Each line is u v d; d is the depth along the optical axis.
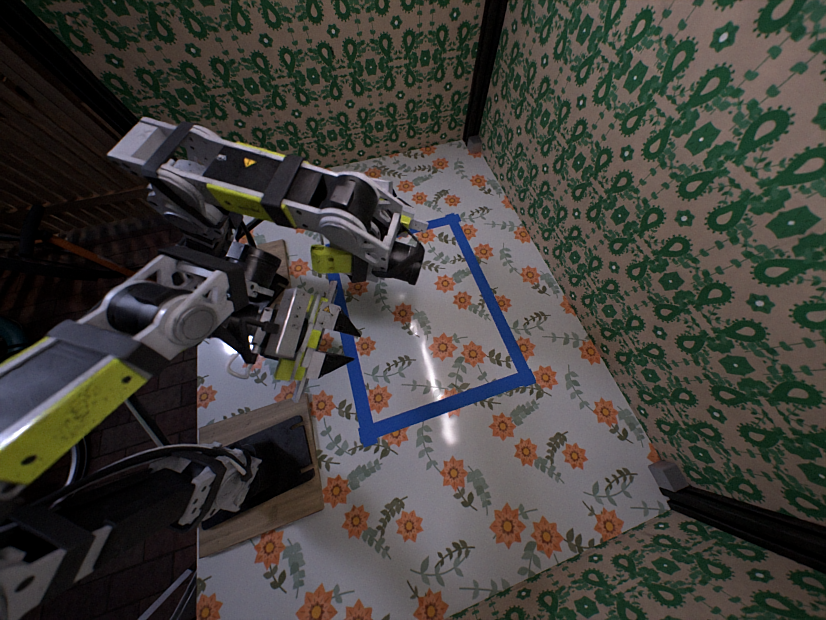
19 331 1.147
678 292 0.417
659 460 0.541
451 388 0.588
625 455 0.543
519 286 0.692
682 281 0.407
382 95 0.705
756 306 0.333
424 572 0.465
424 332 0.637
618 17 0.388
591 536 0.490
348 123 0.741
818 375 0.300
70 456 1.239
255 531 0.473
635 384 0.549
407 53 0.639
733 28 0.287
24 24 0.415
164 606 1.047
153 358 0.230
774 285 0.313
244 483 0.416
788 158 0.276
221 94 0.597
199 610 0.441
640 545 0.450
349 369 0.599
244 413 0.548
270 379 0.587
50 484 1.195
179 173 0.263
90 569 0.231
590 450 0.545
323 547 0.476
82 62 0.492
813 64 0.247
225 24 0.506
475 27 0.636
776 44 0.263
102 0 0.440
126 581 1.074
